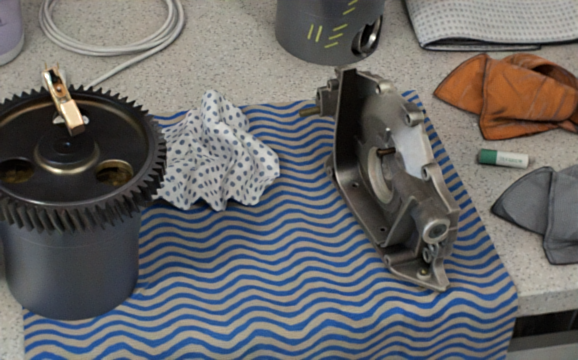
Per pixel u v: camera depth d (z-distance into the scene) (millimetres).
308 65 1456
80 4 1512
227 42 1477
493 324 1228
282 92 1418
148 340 1147
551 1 1549
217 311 1179
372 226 1244
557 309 1248
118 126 1138
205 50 1463
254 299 1193
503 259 1254
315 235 1259
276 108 1396
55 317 1157
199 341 1156
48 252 1101
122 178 1115
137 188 1071
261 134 1363
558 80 1419
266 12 1525
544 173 1277
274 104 1400
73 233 1060
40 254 1105
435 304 1204
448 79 1422
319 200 1295
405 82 1445
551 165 1359
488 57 1404
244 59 1456
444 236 1149
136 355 1146
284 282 1211
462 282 1222
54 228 1062
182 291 1194
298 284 1210
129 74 1423
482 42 1499
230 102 1399
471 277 1228
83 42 1459
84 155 1096
